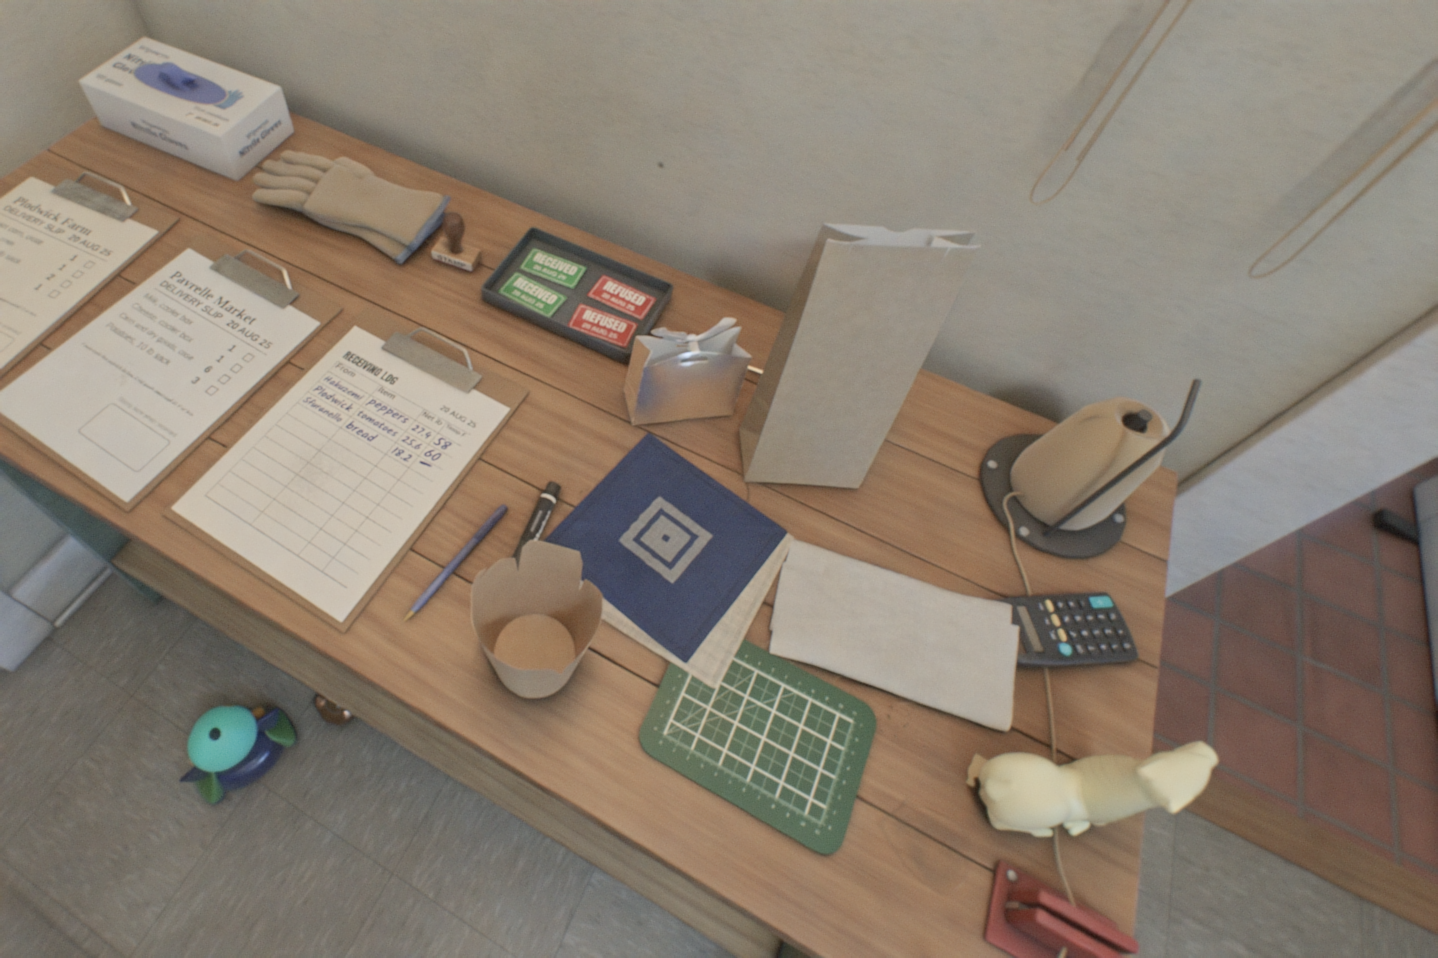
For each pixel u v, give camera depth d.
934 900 0.596
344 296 0.924
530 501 0.778
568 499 0.781
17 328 0.873
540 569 0.640
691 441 0.826
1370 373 0.668
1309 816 1.425
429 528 0.758
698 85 0.804
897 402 0.706
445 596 0.719
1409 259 0.611
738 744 0.651
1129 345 0.780
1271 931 1.321
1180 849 1.387
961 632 0.706
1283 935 1.318
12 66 1.049
